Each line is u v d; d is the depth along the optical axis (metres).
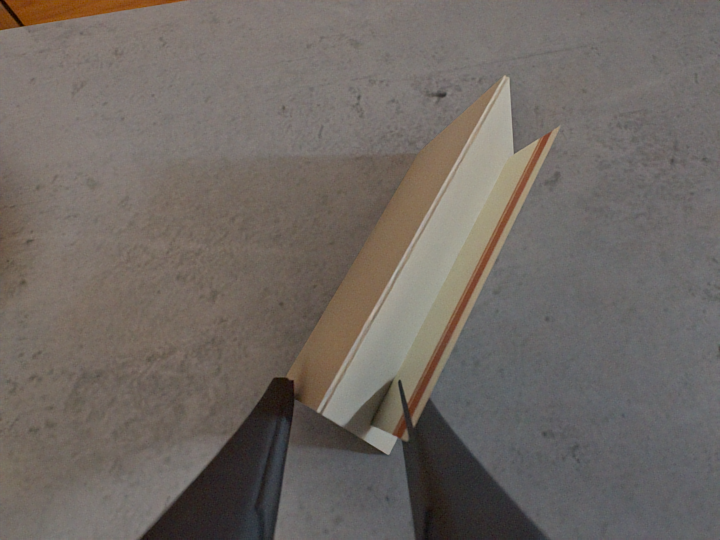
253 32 0.178
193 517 0.067
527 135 0.164
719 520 0.124
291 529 0.122
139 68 0.172
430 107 0.167
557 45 0.177
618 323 0.142
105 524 0.122
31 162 0.158
